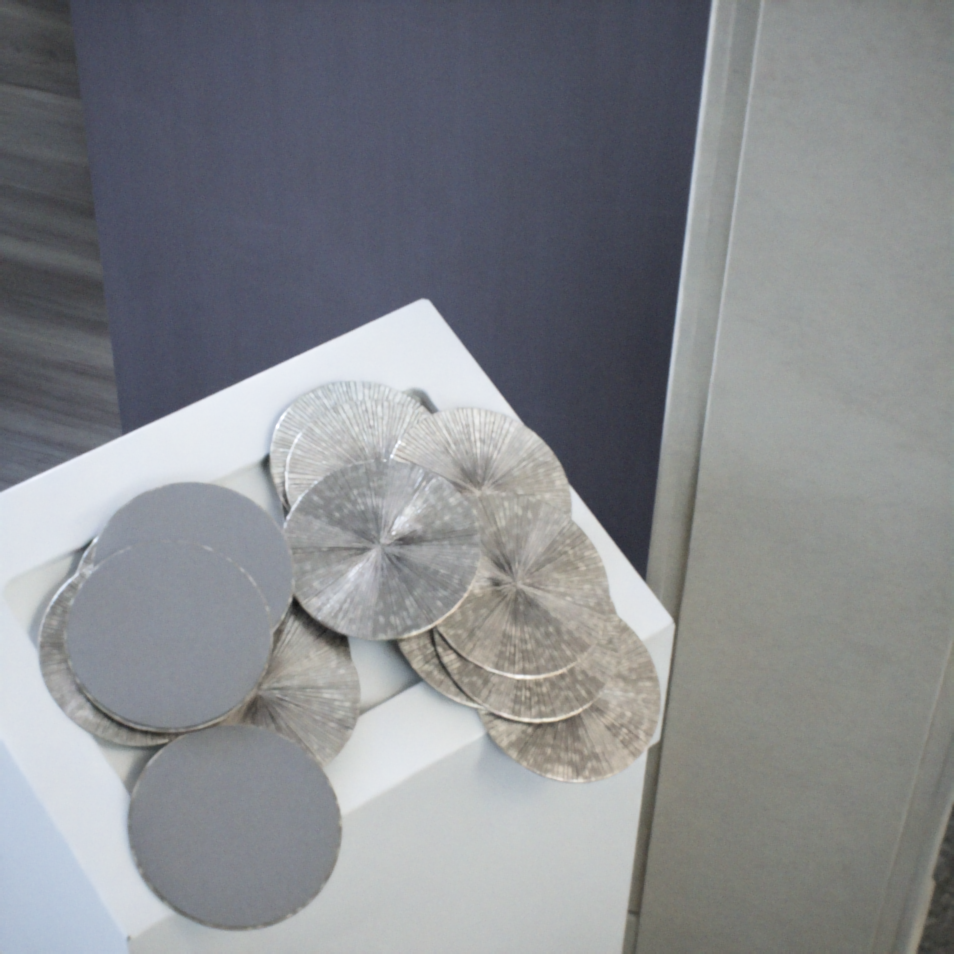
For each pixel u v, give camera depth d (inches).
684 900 54.65
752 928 54.29
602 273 53.49
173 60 54.50
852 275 40.03
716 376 42.93
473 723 41.21
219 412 43.59
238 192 56.57
